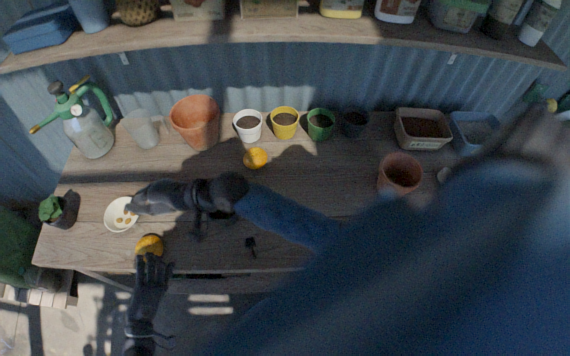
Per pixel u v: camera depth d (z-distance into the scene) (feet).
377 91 3.019
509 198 0.403
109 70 2.466
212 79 2.758
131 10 1.560
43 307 3.926
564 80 2.841
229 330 0.409
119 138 2.840
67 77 2.470
